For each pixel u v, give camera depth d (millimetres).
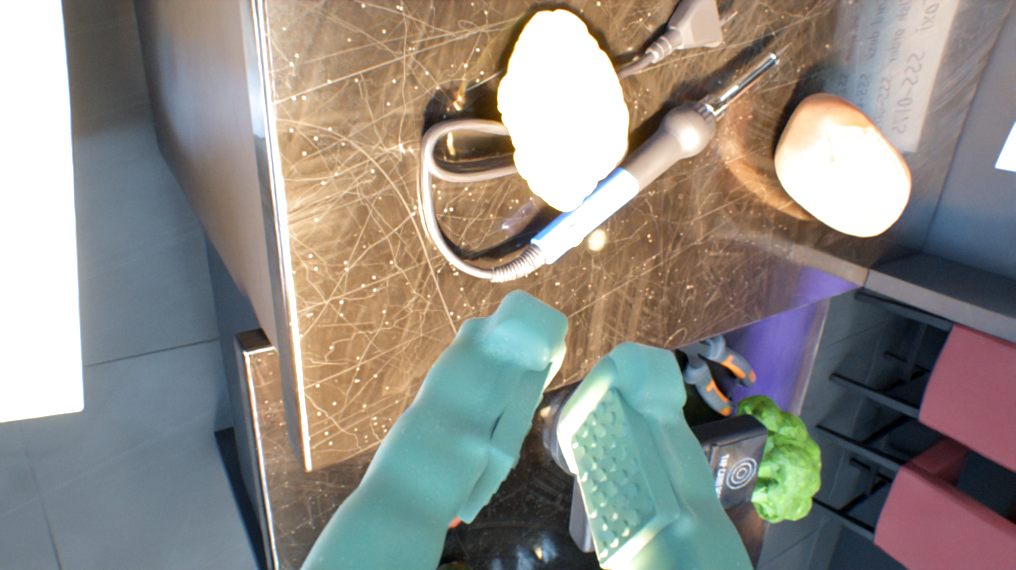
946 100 519
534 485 622
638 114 336
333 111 246
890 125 484
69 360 317
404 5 247
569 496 661
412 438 104
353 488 498
